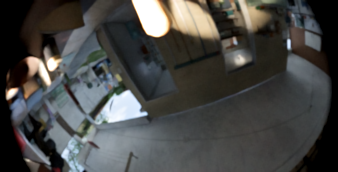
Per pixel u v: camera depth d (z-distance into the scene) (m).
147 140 1.940
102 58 4.698
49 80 0.166
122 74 1.859
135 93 2.099
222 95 1.972
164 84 3.312
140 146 1.846
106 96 6.771
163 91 2.909
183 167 1.154
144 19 0.087
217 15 2.599
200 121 1.824
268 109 1.126
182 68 1.718
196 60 1.598
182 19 1.200
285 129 0.618
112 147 2.060
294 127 0.474
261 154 0.680
